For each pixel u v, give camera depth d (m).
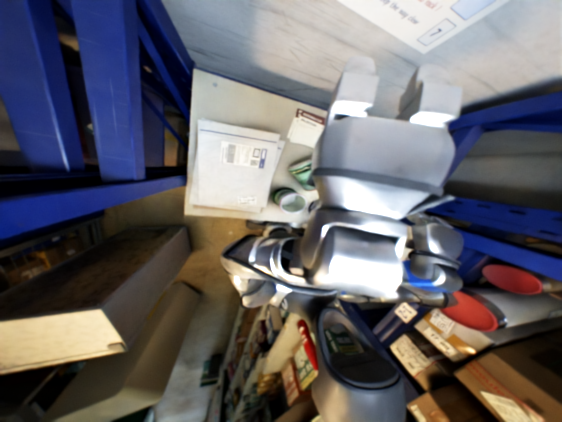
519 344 0.336
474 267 0.369
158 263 0.920
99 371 0.959
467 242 0.293
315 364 0.585
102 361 1.018
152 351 1.034
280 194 0.421
